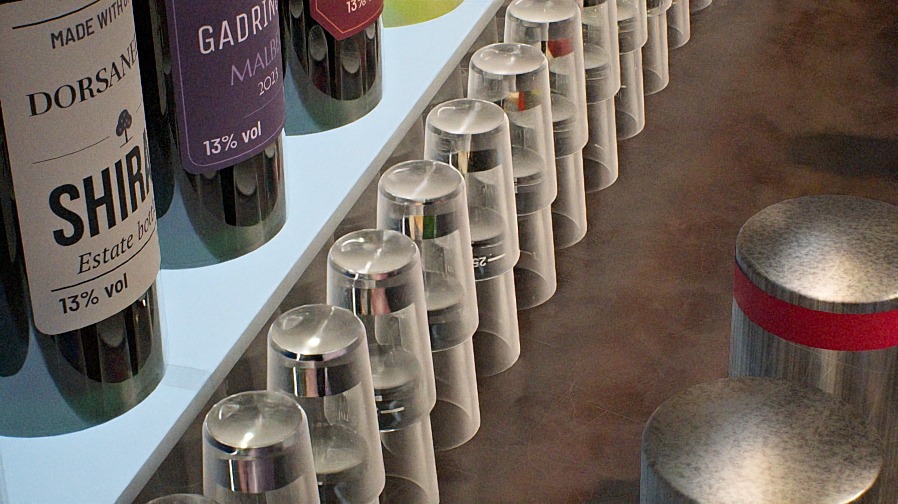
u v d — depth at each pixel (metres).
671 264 0.891
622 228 0.918
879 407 0.564
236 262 0.725
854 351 0.552
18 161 0.567
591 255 0.899
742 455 0.488
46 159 0.569
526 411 0.801
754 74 1.046
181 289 0.706
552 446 0.781
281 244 0.735
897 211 0.583
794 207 0.587
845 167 0.961
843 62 1.055
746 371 0.576
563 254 0.900
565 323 0.853
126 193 0.595
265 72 0.680
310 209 0.750
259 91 0.680
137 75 0.593
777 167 0.963
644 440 0.495
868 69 1.048
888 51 1.065
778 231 0.575
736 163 0.967
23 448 0.630
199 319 0.694
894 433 0.571
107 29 0.568
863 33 1.084
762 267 0.559
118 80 0.578
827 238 0.572
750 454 0.488
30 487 0.617
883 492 0.581
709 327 0.848
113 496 0.612
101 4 0.562
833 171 0.958
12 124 0.560
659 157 0.974
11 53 0.550
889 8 1.110
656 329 0.848
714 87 1.035
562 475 0.766
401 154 0.802
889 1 1.117
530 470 0.769
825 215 0.582
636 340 0.841
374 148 0.789
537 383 0.817
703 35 1.087
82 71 0.564
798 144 0.981
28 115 0.560
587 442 0.783
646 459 0.489
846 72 1.045
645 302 0.866
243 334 0.668
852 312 0.546
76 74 0.563
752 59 1.061
